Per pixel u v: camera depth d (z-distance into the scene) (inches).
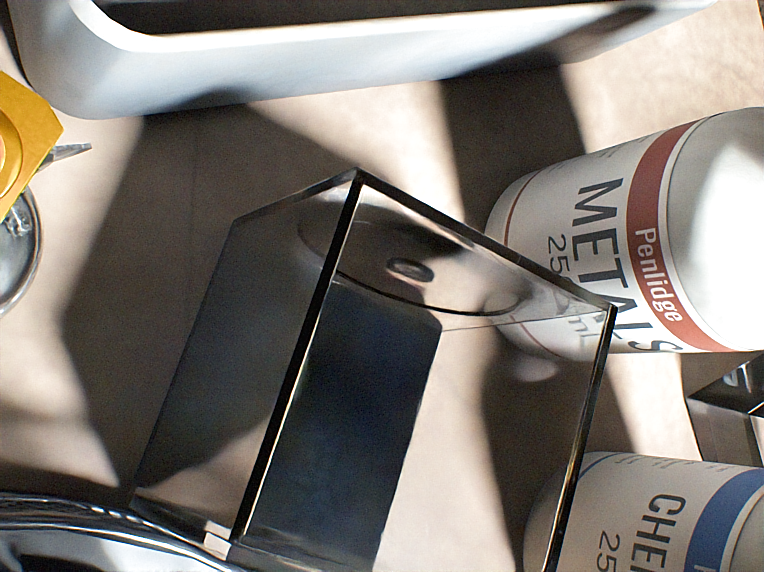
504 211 11.00
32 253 8.34
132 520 8.33
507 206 11.01
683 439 12.82
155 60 7.15
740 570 8.34
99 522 7.02
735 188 8.11
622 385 12.33
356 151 10.56
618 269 9.12
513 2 10.10
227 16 8.29
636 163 9.18
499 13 8.75
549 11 9.10
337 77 9.46
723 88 14.10
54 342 8.62
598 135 12.60
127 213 9.11
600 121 12.65
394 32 8.14
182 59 7.31
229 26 8.29
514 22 8.89
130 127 9.22
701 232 8.20
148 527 8.30
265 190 9.91
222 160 9.69
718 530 8.76
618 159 9.56
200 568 8.66
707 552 8.71
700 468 9.88
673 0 10.08
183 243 9.37
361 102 10.67
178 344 9.23
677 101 13.52
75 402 8.65
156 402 9.05
